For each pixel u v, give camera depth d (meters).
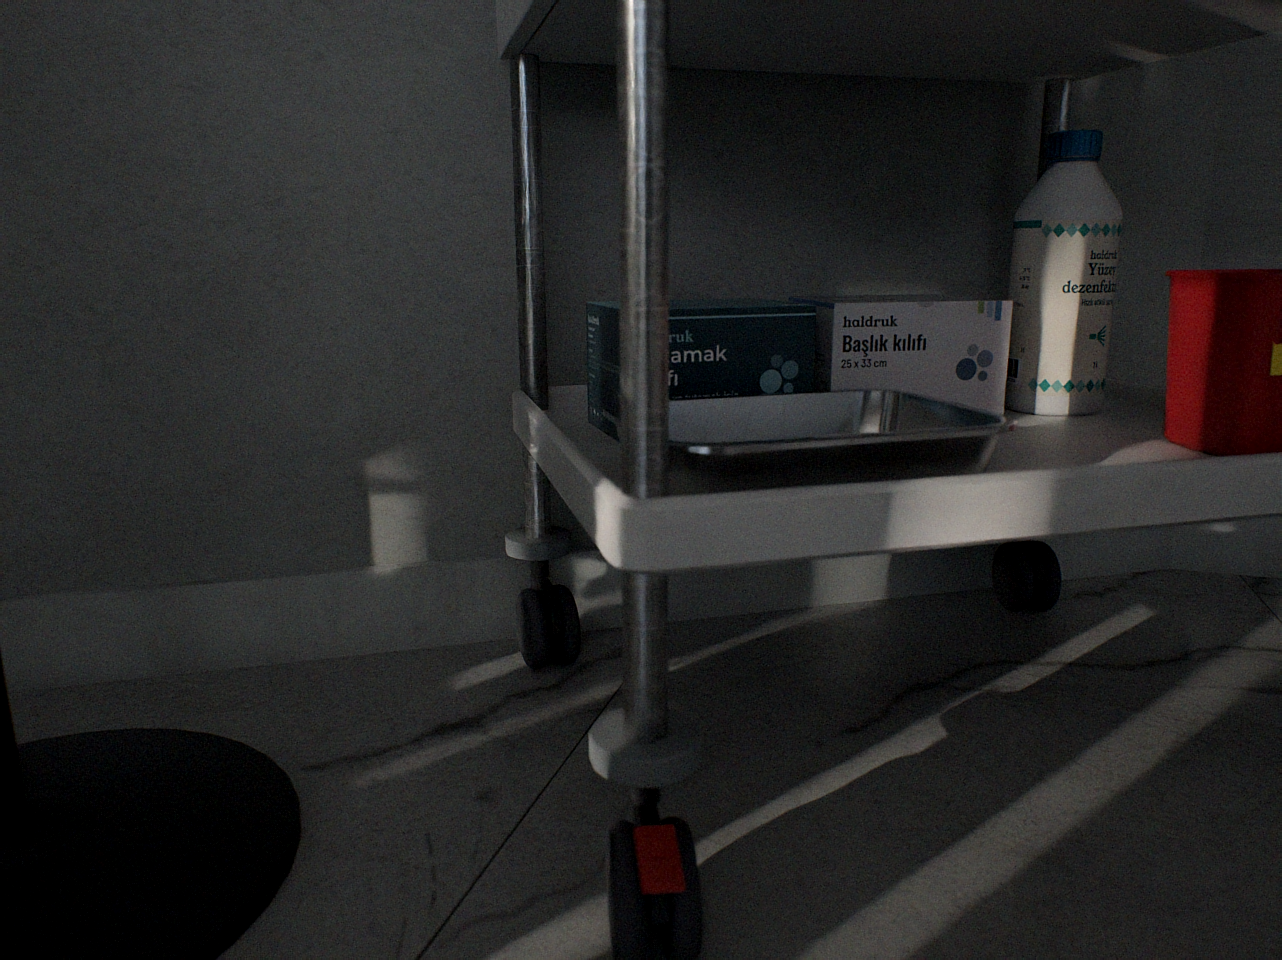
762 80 0.894
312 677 0.855
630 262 0.452
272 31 0.782
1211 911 0.549
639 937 0.476
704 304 0.716
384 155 0.824
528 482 0.855
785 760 0.713
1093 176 0.768
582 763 0.710
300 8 0.784
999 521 0.522
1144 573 1.114
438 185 0.841
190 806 0.620
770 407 0.665
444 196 0.844
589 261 0.889
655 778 0.490
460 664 0.880
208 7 0.767
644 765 0.488
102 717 0.784
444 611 0.914
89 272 0.786
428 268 0.854
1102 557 1.101
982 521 0.520
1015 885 0.572
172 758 0.684
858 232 0.951
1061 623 0.968
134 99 0.768
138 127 0.773
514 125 0.788
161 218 0.791
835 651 0.904
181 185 0.790
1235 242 1.048
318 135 0.808
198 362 0.822
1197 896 0.561
